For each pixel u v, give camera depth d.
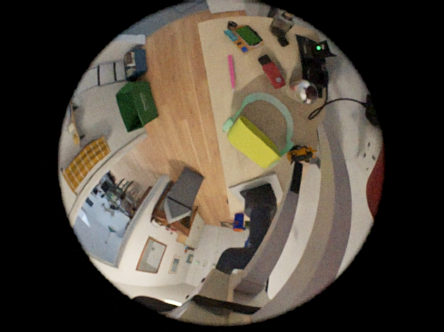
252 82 0.188
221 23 0.095
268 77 0.164
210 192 2.000
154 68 0.773
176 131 1.290
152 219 1.360
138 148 1.632
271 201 0.322
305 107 0.188
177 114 1.139
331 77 0.108
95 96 0.412
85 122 0.386
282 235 0.055
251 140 0.195
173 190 1.298
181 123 1.208
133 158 1.862
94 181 0.556
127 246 0.759
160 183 1.742
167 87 0.935
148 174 2.094
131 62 0.516
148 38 0.447
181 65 0.767
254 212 0.322
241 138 0.197
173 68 0.788
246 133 0.188
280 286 0.232
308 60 0.107
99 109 0.539
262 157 0.214
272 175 0.327
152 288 0.636
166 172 1.883
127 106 0.924
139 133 1.242
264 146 0.196
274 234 0.057
